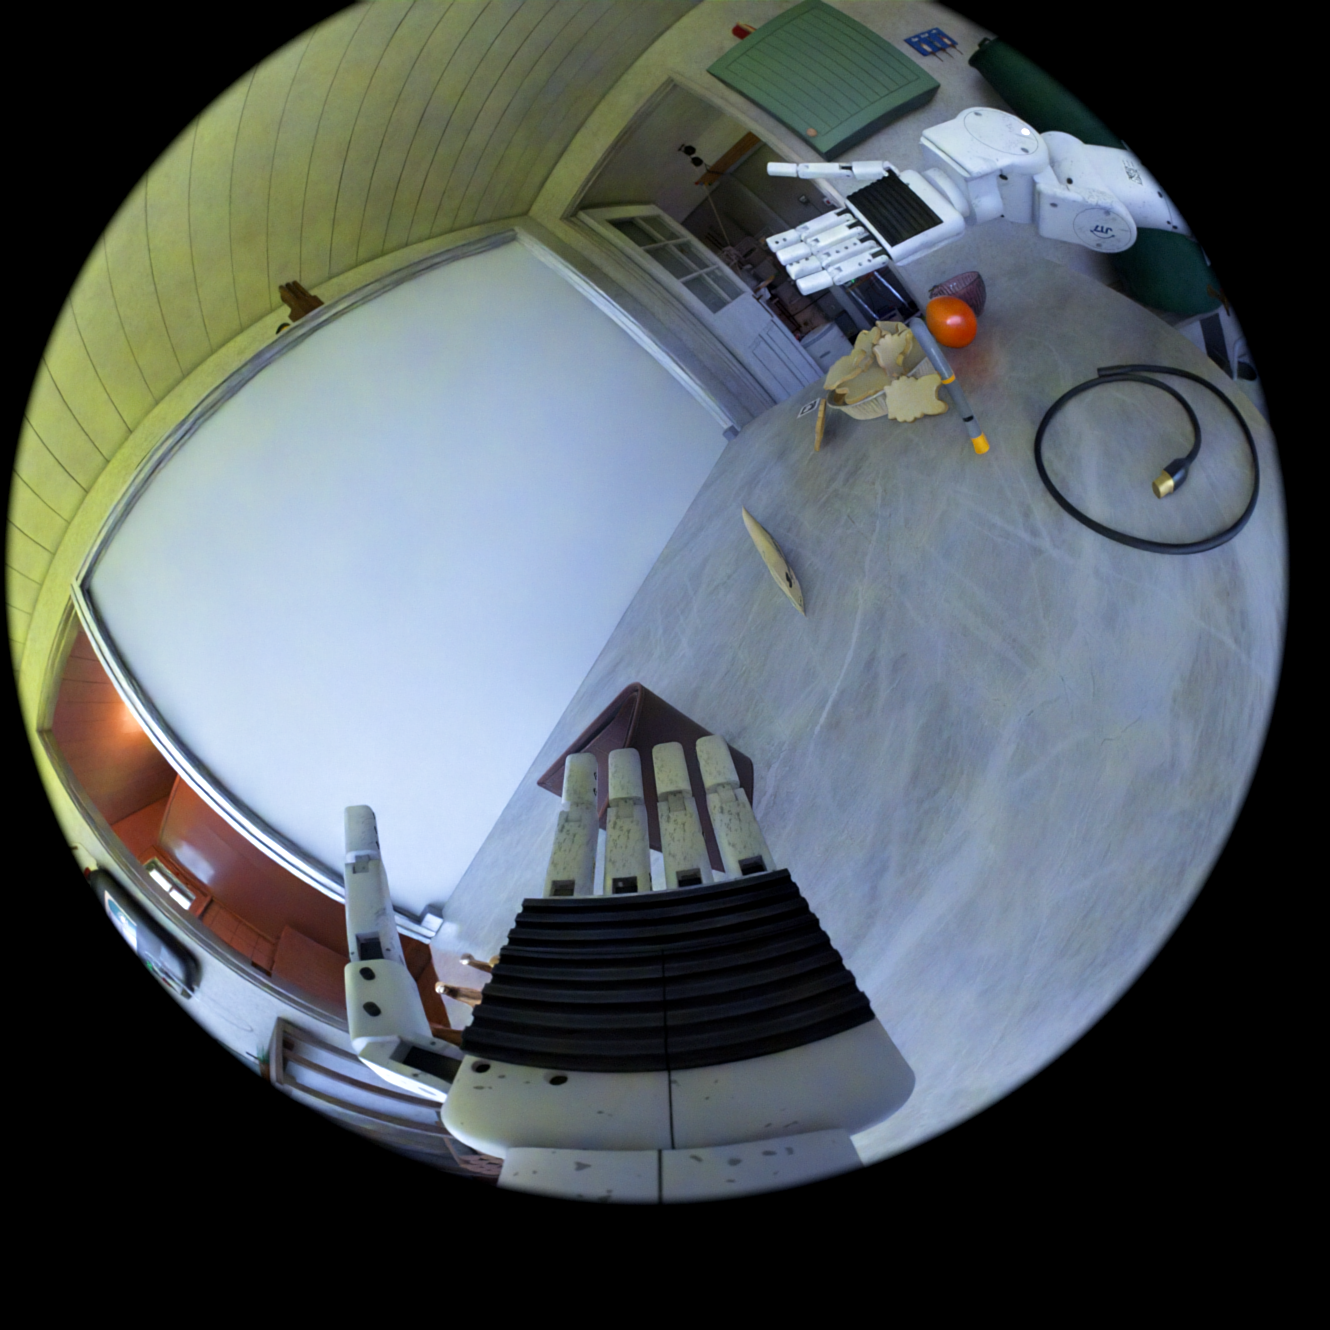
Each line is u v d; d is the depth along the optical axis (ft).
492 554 1.883
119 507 0.597
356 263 2.722
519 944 0.197
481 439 1.970
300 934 2.929
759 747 0.878
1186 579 0.195
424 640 1.606
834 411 1.897
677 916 0.228
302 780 1.102
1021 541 0.614
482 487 1.923
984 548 0.700
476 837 1.476
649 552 2.421
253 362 1.153
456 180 2.711
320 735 1.219
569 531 2.153
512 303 2.265
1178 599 0.207
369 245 2.643
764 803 0.744
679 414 2.880
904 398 1.226
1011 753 0.406
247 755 0.967
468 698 1.656
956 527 0.810
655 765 0.514
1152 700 0.204
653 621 1.860
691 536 2.264
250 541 1.185
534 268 2.446
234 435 1.155
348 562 1.470
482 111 1.819
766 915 0.208
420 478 1.743
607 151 3.329
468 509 1.858
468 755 1.582
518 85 1.662
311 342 1.443
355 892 0.232
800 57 1.131
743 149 4.753
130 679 0.580
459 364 1.970
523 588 1.936
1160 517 0.280
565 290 2.562
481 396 2.016
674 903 0.249
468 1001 0.568
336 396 1.525
